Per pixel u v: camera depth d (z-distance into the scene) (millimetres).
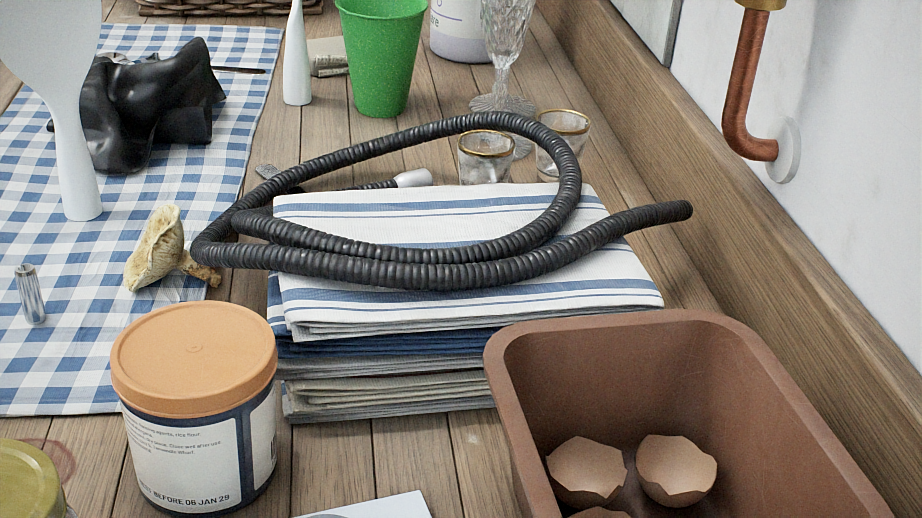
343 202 634
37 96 902
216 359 465
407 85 907
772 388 474
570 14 1062
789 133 601
